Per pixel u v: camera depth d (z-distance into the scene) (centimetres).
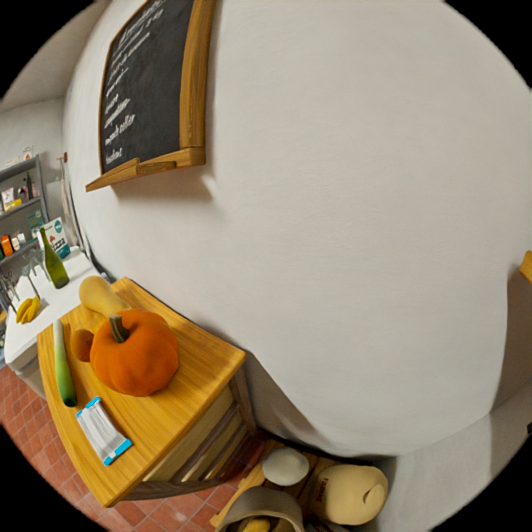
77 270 61.5
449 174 9.7
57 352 19.3
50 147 78.1
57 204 112.2
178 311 43.3
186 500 31.8
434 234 12.6
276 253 21.8
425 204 12.1
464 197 9.7
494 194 7.5
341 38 7.8
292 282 22.5
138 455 12.2
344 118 12.3
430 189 11.3
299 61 10.8
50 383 14.4
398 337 18.4
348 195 15.4
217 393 26.0
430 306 15.0
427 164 10.6
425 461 19.8
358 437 35.3
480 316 11.6
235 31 10.4
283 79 12.5
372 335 20.1
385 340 19.4
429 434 22.2
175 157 19.2
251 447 67.1
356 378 24.6
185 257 31.2
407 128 10.1
